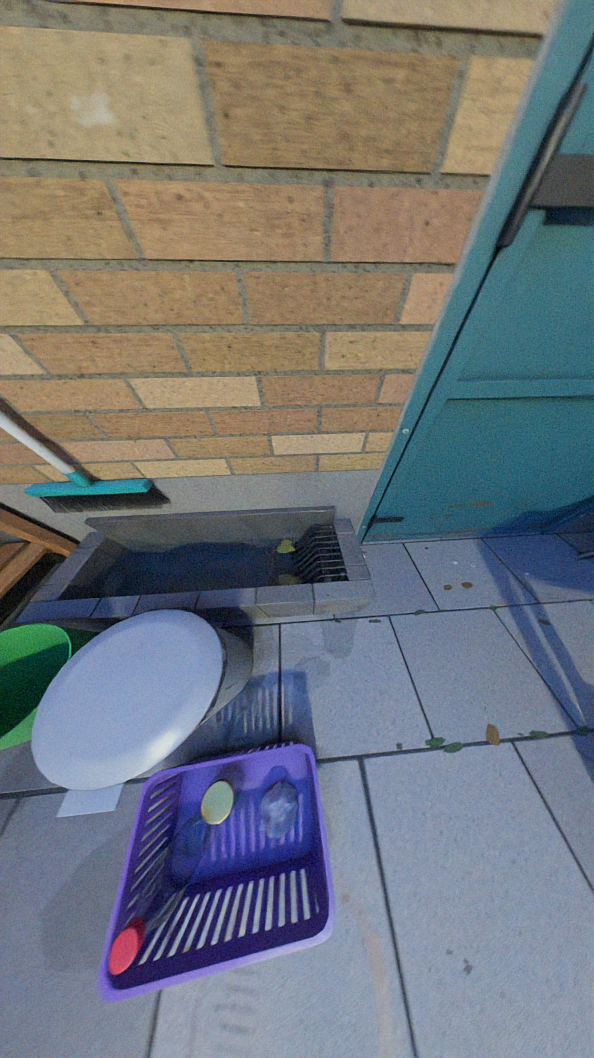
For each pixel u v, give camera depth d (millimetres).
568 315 366
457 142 224
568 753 560
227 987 365
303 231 264
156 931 366
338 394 434
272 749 480
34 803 503
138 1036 341
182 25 176
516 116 214
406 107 208
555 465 691
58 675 376
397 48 188
